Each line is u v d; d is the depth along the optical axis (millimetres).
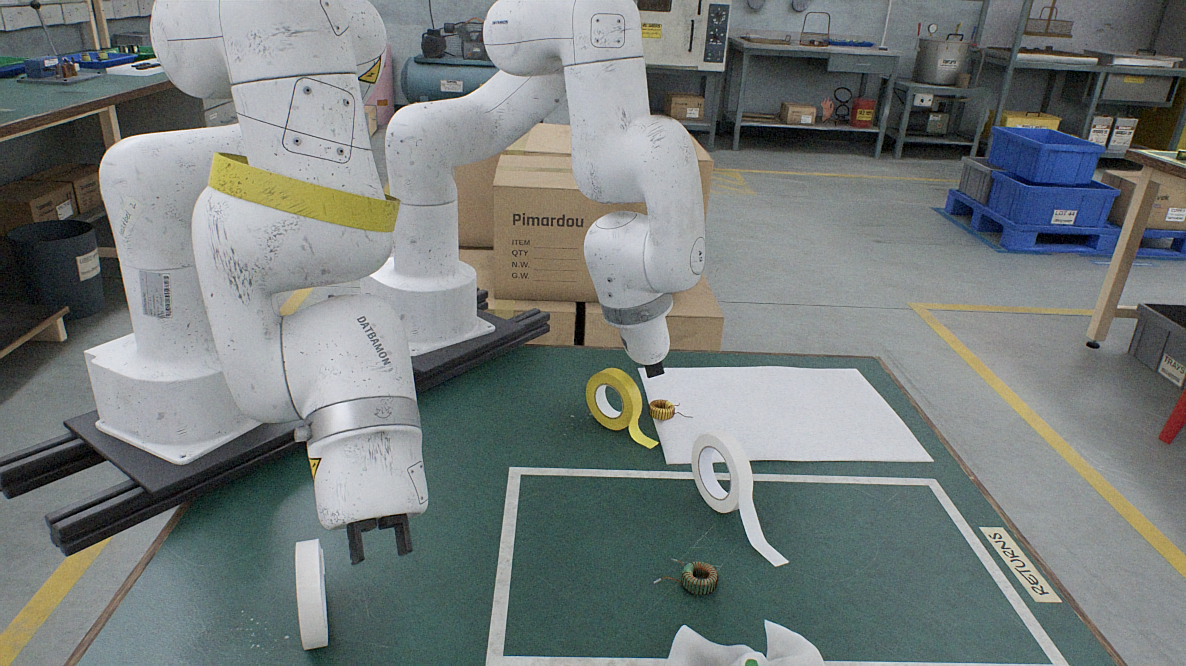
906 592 681
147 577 648
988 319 3287
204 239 503
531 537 720
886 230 4417
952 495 816
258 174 496
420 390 947
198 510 728
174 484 706
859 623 645
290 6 474
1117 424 2528
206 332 742
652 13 5637
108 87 2825
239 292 508
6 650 1489
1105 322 3021
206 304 515
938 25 6523
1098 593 1800
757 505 782
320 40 487
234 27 477
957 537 754
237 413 769
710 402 964
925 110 6498
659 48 5736
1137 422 2547
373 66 629
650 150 735
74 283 2751
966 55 6629
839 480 829
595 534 728
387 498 523
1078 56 6073
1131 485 2212
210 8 491
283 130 490
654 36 5701
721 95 6700
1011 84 6740
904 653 618
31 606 1590
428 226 938
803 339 2998
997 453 2327
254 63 480
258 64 479
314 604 553
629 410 868
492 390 965
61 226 2864
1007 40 6540
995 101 6795
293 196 499
